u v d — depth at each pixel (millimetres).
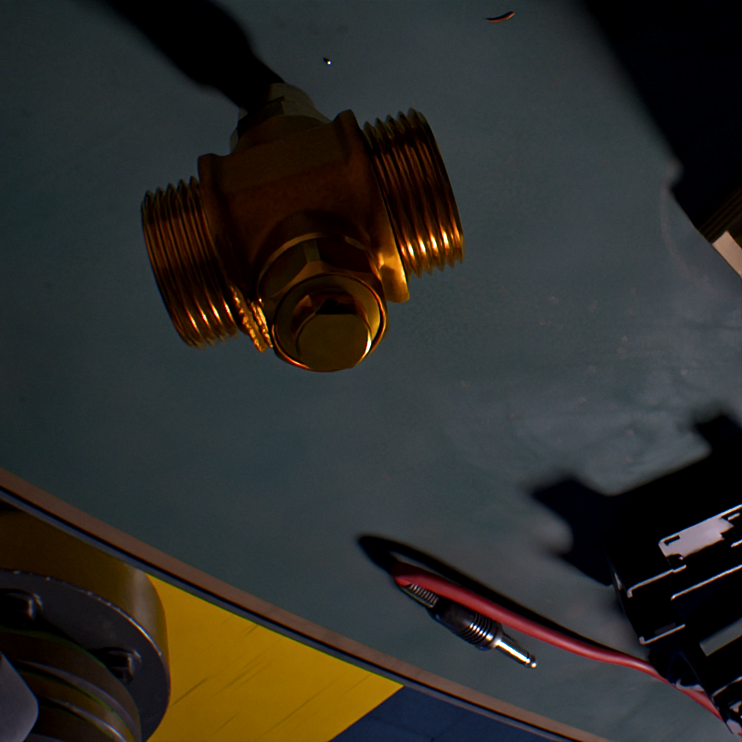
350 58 255
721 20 290
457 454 329
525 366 322
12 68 223
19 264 246
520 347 318
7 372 258
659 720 451
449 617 347
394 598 351
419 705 1695
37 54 224
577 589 383
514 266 303
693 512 373
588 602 389
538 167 291
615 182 302
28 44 222
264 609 334
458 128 276
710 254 328
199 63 241
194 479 297
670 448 364
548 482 350
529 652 392
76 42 227
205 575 318
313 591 336
